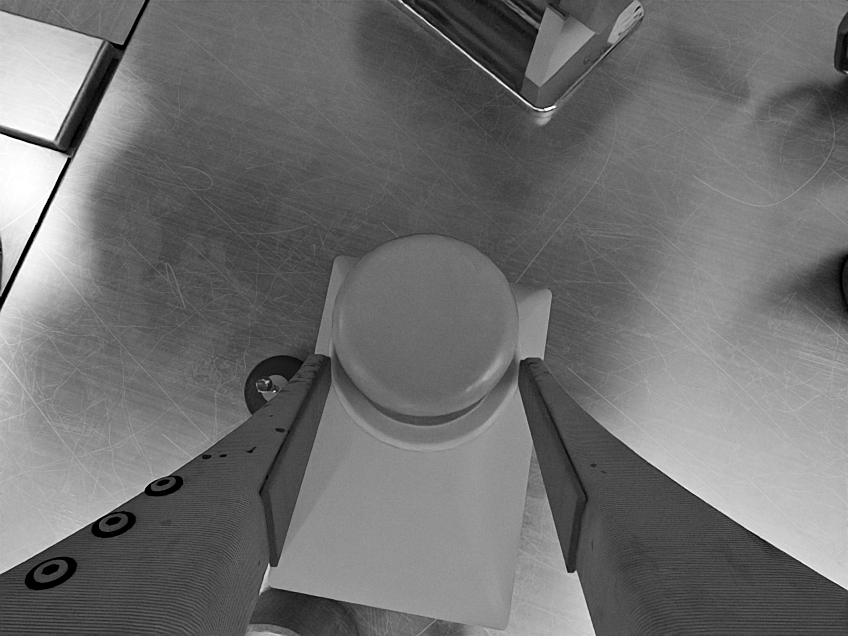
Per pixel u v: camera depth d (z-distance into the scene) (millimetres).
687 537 65
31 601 55
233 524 68
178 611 55
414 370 91
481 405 123
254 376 302
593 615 69
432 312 93
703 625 53
